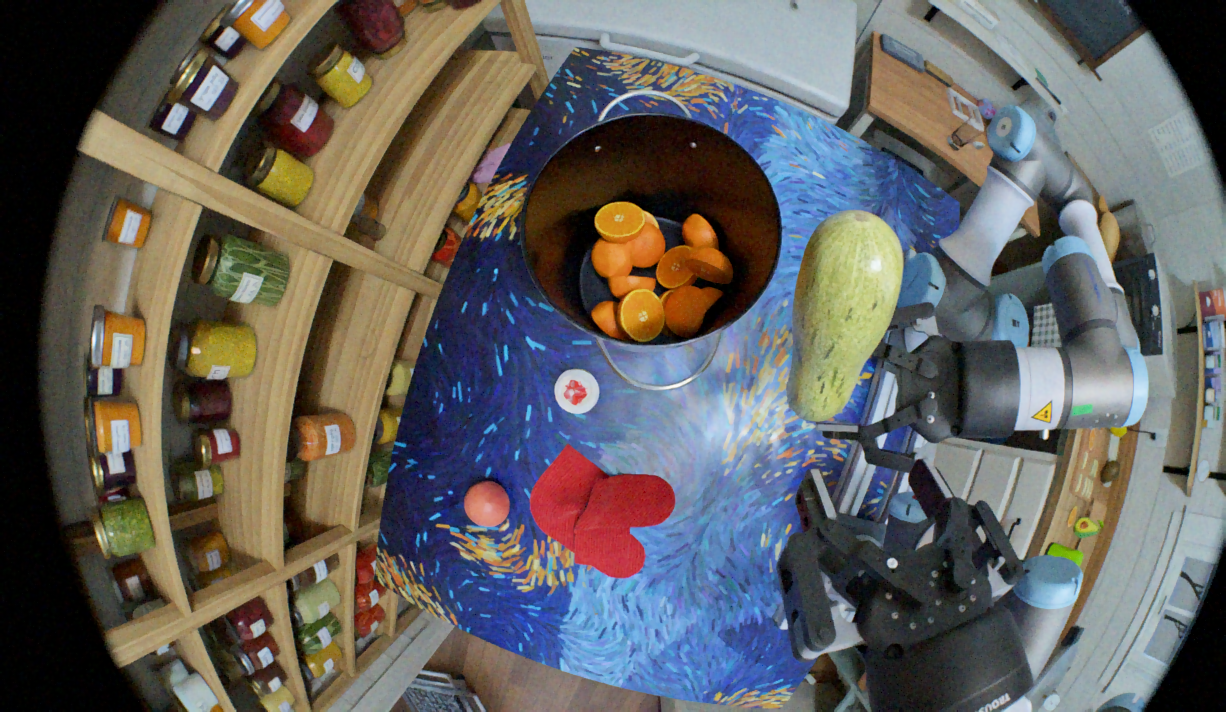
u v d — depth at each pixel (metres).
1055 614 0.117
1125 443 0.533
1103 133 0.372
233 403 0.406
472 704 1.314
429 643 1.031
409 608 1.104
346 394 0.667
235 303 0.412
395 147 0.687
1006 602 0.174
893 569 0.130
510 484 0.587
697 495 0.588
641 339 0.509
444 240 0.785
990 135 0.252
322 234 0.395
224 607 0.238
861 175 0.610
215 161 0.167
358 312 0.673
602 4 0.632
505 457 0.589
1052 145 0.187
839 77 0.626
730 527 0.586
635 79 0.615
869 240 0.162
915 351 0.247
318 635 0.544
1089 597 0.446
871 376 0.596
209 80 0.104
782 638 0.578
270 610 0.390
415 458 0.588
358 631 0.753
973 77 0.676
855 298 0.175
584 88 0.614
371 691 0.645
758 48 0.627
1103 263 0.169
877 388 0.569
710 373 0.595
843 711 0.975
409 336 0.942
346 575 0.650
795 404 0.290
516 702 1.397
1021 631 0.140
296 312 0.412
